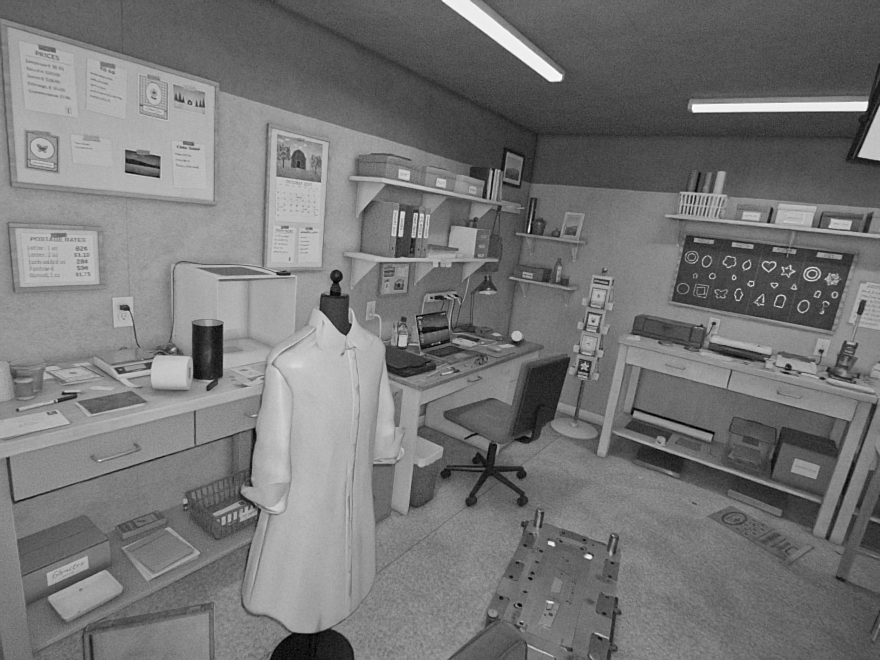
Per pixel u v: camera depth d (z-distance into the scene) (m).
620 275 3.838
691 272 3.527
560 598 1.715
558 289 4.157
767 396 2.817
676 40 1.871
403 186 2.560
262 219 2.179
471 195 3.095
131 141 1.678
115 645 1.228
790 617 2.110
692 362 3.033
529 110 3.288
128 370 1.596
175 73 1.734
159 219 1.824
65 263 1.603
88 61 1.523
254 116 2.033
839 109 2.259
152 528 1.910
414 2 1.826
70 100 1.510
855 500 2.643
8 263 1.489
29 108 1.434
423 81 2.812
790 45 1.775
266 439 1.228
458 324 3.753
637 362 3.232
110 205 1.681
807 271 3.122
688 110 2.620
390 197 2.817
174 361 1.509
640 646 1.872
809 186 3.067
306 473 1.310
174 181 1.825
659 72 2.247
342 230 2.579
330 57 2.266
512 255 4.212
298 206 2.305
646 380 3.823
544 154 4.074
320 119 2.303
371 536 1.546
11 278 1.504
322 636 1.739
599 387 4.055
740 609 2.128
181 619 1.285
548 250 4.164
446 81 2.836
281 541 1.332
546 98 2.938
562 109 3.152
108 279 1.731
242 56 1.931
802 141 3.057
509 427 2.505
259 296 2.120
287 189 2.234
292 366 1.221
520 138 3.861
